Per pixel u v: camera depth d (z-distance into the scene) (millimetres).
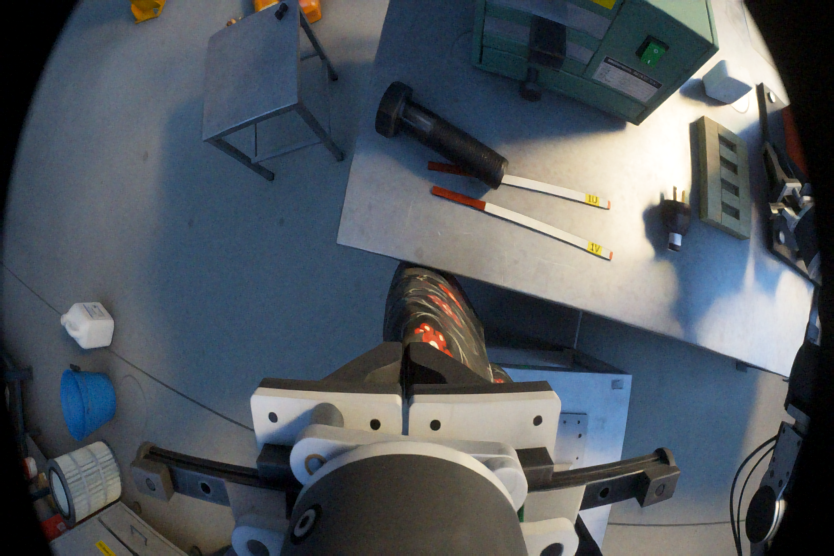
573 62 316
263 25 854
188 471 91
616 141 387
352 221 420
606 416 750
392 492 60
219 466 95
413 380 151
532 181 396
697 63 219
